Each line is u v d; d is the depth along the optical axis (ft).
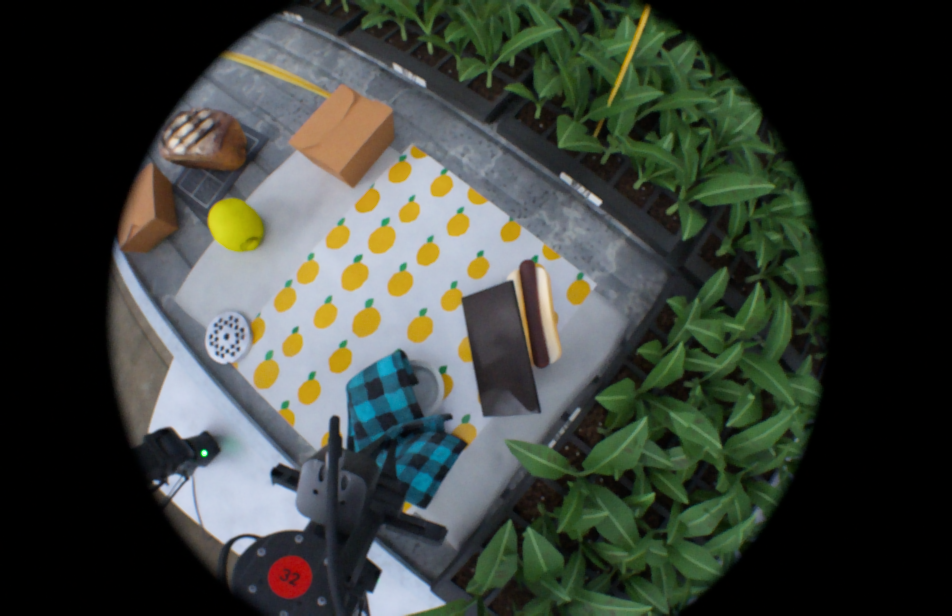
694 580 0.996
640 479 1.139
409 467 1.366
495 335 1.394
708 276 1.348
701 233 1.402
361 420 1.321
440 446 1.391
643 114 1.273
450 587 1.177
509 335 1.351
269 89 1.751
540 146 1.444
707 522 0.979
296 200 1.630
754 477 1.218
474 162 1.649
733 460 1.011
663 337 1.312
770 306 1.134
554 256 1.565
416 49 1.551
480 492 1.415
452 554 1.376
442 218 1.599
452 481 1.424
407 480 1.369
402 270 1.564
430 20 1.336
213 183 1.650
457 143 1.667
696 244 1.371
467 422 1.458
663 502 1.225
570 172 1.423
